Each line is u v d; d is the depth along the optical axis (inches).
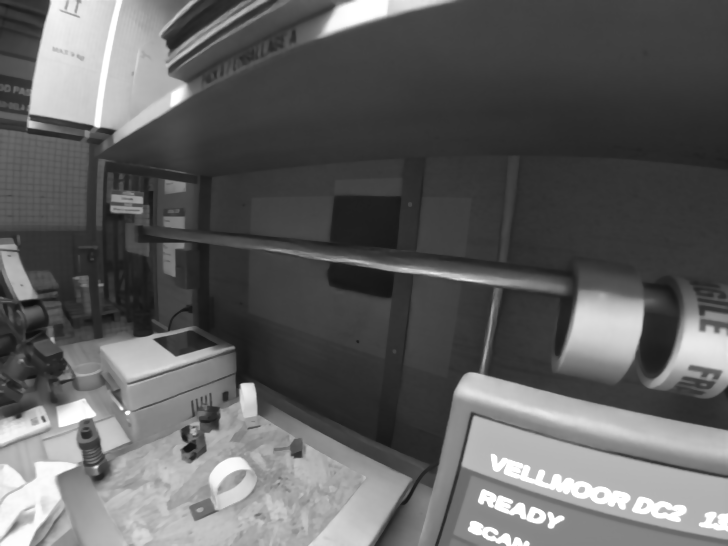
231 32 7.97
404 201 21.52
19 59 94.15
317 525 13.04
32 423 18.37
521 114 10.34
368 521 13.62
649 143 9.96
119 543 9.78
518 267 9.74
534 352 17.67
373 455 22.90
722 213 11.25
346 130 14.65
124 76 16.66
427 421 22.15
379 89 9.93
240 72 9.10
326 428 25.45
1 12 78.54
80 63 14.00
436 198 20.33
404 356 22.78
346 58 8.05
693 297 6.23
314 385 28.40
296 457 17.80
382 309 23.49
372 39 7.02
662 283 7.77
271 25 7.68
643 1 3.76
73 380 25.44
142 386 19.55
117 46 15.60
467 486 8.22
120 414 21.18
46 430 18.81
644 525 5.43
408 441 23.22
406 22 6.19
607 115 8.78
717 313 5.70
